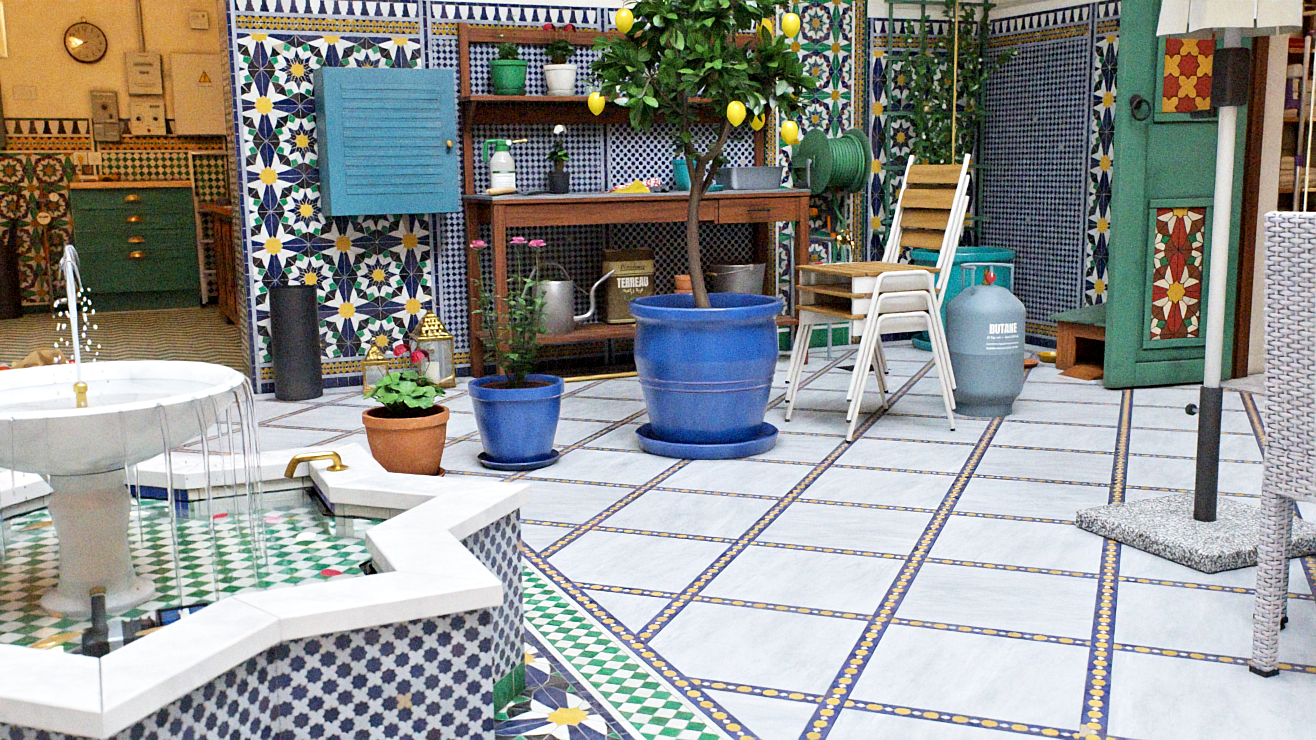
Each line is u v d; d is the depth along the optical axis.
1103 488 3.856
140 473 2.554
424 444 3.944
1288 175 6.738
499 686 2.338
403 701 1.806
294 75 5.533
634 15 4.270
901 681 2.454
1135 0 5.189
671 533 3.448
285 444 4.627
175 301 9.049
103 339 7.548
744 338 4.243
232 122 5.483
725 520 3.564
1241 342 5.669
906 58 6.559
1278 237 2.308
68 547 2.040
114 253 8.785
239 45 5.426
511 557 2.360
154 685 1.492
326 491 2.431
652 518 3.594
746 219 6.010
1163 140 5.350
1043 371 5.959
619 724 2.282
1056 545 3.297
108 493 2.043
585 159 6.132
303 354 5.469
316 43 5.552
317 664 1.747
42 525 2.367
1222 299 3.228
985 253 6.414
